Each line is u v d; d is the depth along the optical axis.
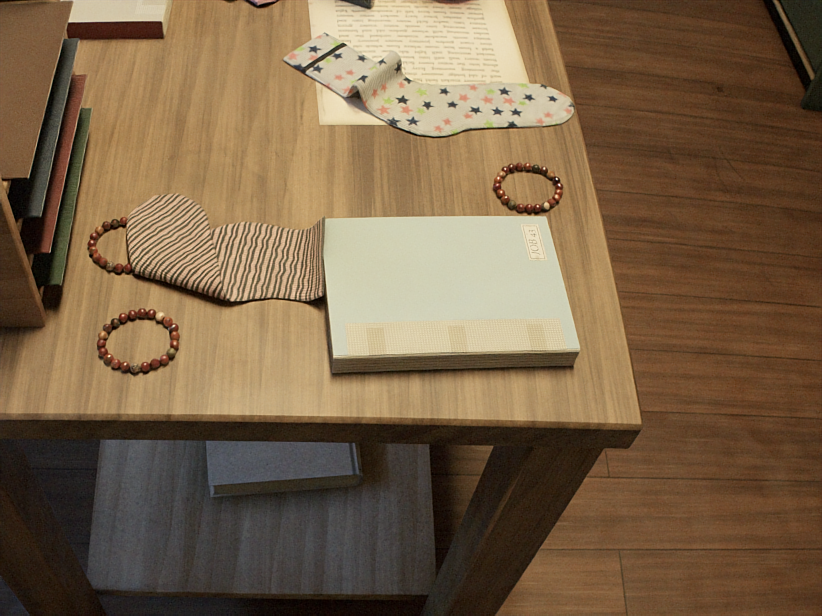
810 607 1.582
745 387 1.777
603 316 0.791
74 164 0.814
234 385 0.755
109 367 0.761
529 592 1.593
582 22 2.249
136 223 0.810
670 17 2.282
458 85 0.906
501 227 0.799
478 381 0.760
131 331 0.776
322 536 1.392
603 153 2.038
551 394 0.757
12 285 0.724
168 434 0.766
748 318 1.850
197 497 1.416
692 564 1.617
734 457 1.710
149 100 0.895
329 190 0.845
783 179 2.032
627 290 1.870
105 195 0.840
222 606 1.577
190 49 0.930
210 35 0.940
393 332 0.750
